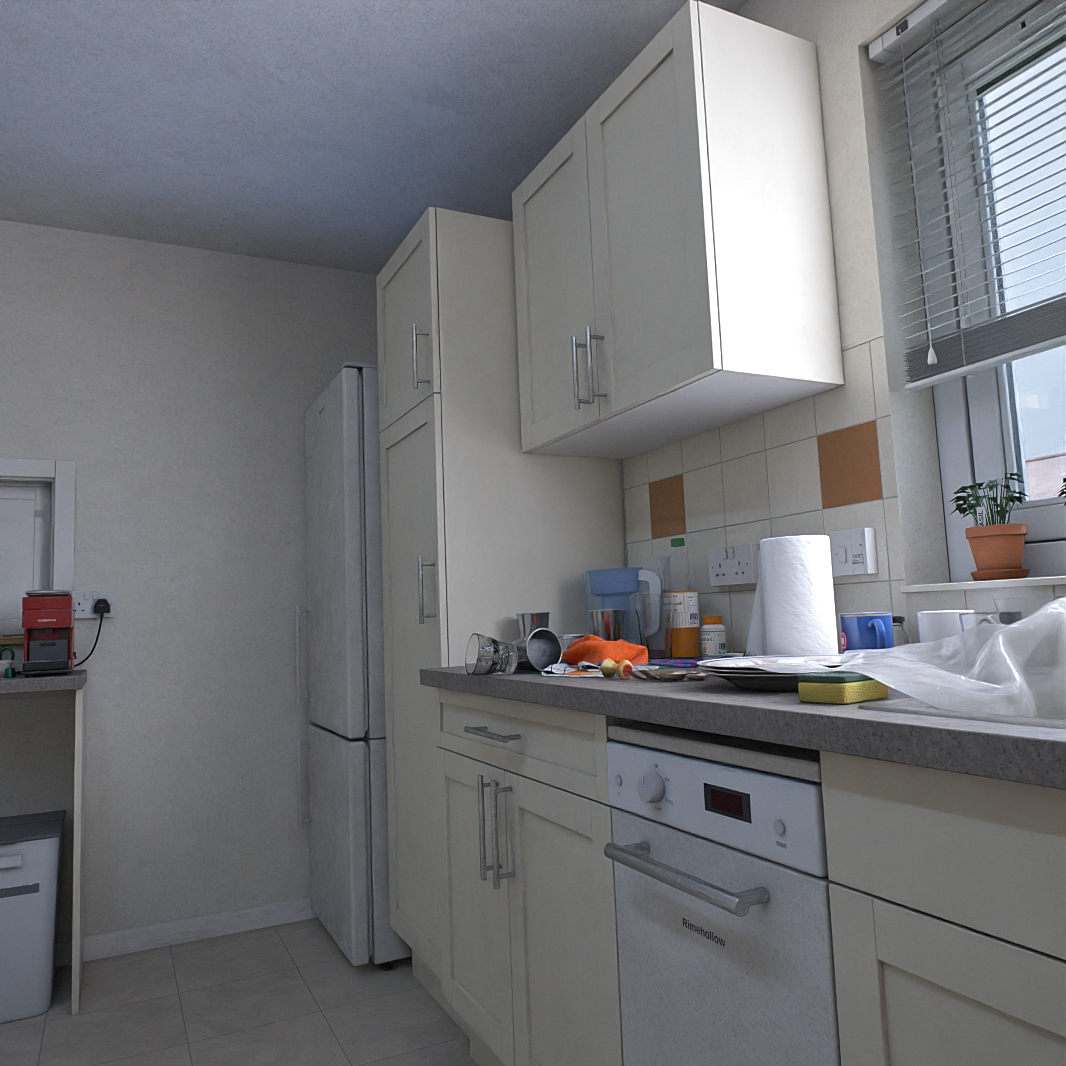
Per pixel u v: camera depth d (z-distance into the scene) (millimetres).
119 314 2914
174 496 2928
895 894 834
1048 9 1408
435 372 2157
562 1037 1457
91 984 2464
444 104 2263
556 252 2071
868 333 1603
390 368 2517
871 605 1589
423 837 2203
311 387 3188
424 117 2318
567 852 1449
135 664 2814
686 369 1581
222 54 2027
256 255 3137
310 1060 1987
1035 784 673
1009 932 727
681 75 1605
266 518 3060
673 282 1635
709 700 1057
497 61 2096
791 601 1359
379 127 2357
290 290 3194
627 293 1781
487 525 2173
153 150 2421
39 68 2046
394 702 2441
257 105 2233
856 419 1627
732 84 1608
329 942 2726
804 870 937
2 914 2246
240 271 3118
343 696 2547
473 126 2371
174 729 2845
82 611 2737
